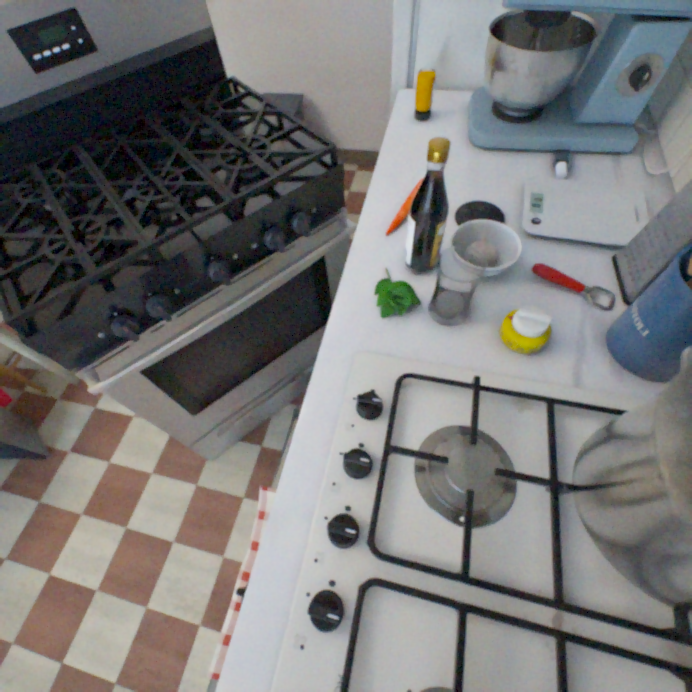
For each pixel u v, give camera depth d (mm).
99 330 756
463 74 970
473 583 410
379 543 455
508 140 814
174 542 1320
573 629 398
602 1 636
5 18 765
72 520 1387
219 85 1033
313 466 517
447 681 385
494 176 798
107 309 731
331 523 440
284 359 1284
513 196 761
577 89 831
